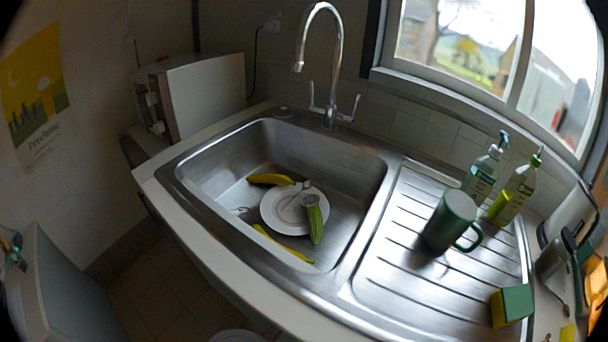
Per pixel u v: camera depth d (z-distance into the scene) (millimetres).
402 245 321
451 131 483
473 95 463
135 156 574
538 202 351
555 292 142
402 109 543
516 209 294
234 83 693
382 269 288
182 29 801
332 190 665
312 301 242
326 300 245
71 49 332
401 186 446
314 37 582
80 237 619
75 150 536
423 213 382
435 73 508
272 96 793
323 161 637
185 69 501
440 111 488
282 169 736
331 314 228
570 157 254
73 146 521
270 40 671
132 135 685
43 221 378
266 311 230
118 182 818
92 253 700
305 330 212
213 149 538
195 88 563
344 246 505
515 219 351
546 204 327
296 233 510
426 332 195
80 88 465
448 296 238
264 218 539
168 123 531
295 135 651
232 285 253
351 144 563
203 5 725
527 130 375
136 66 688
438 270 279
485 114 385
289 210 585
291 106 763
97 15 362
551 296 142
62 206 501
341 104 650
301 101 731
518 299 162
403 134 580
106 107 632
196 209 351
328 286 261
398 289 260
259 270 274
